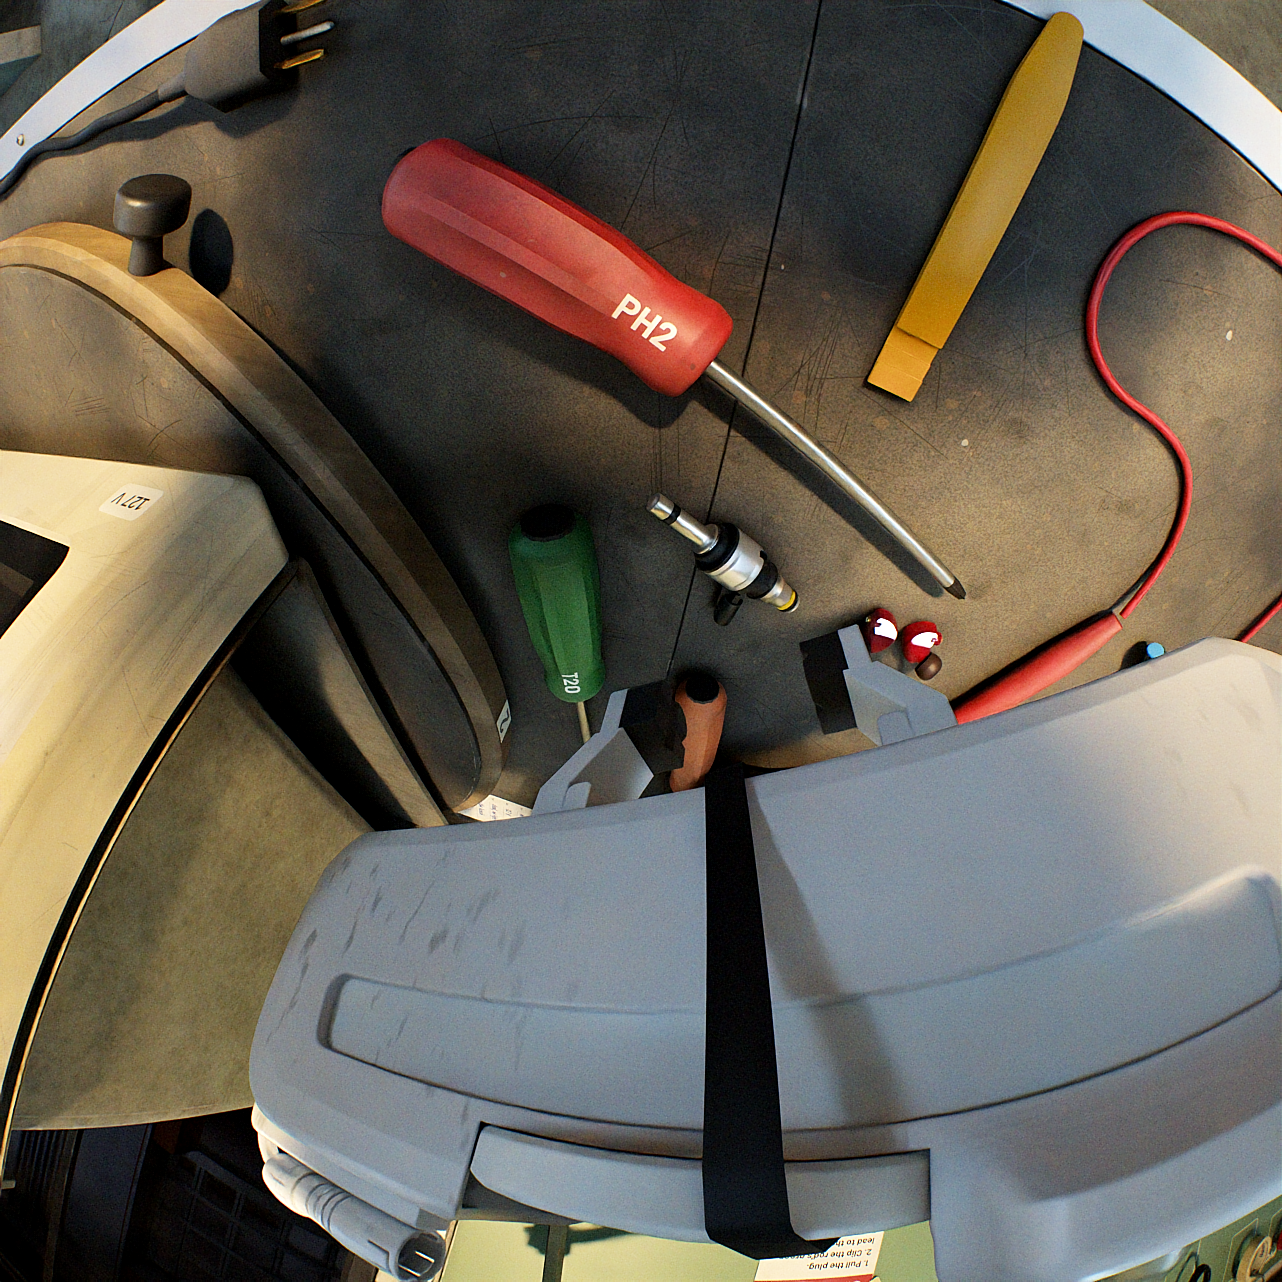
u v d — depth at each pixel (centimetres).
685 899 6.7
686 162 10.0
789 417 13.8
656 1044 5.3
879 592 19.4
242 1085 15.3
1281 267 5.1
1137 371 10.1
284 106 8.8
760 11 6.4
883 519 15.3
